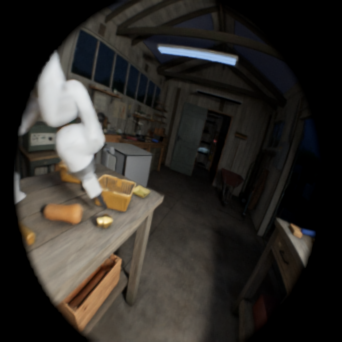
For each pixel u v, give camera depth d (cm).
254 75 297.8
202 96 435.2
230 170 434.2
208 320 107.7
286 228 85.4
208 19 233.8
